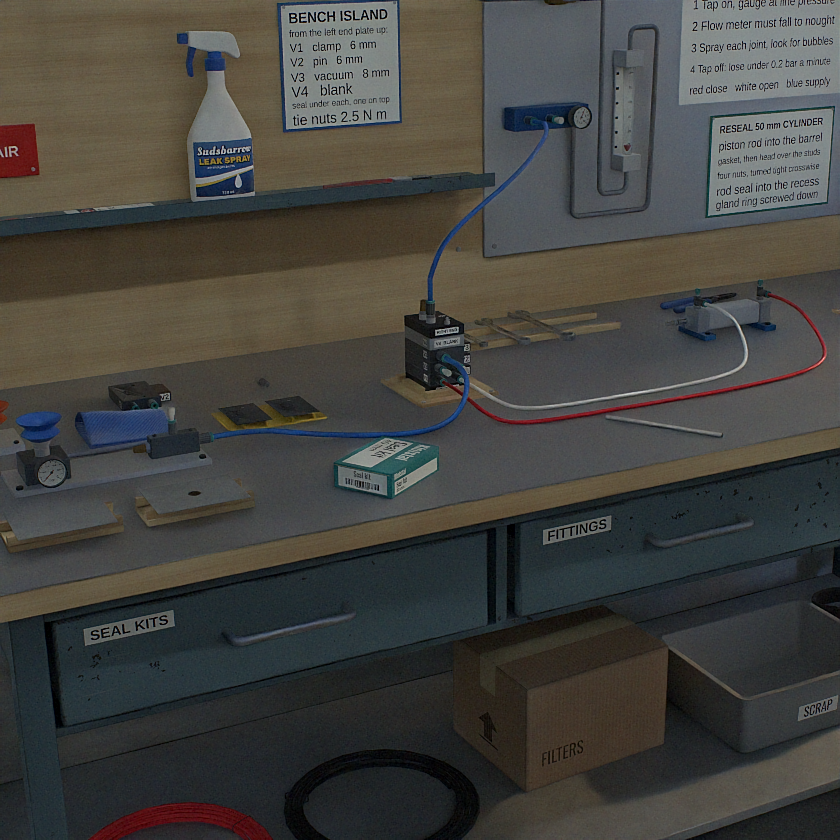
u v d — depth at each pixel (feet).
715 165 9.178
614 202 8.932
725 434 6.738
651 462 6.403
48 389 7.586
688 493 6.713
